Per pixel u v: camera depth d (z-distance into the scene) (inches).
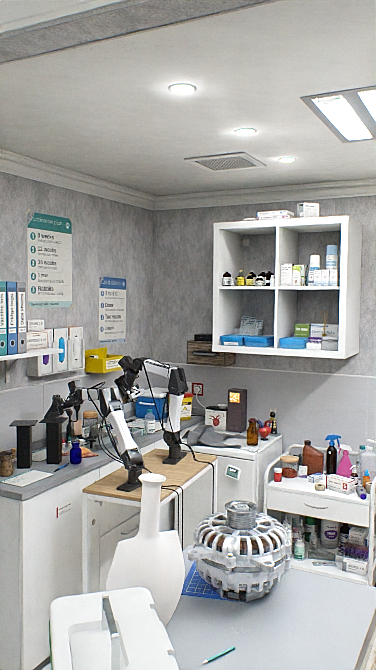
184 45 62.13
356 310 134.11
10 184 113.60
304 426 145.26
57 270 126.78
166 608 59.64
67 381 130.95
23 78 72.11
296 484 129.69
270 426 145.00
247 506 68.50
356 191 135.89
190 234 156.97
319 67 67.90
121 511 122.48
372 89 74.63
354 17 55.73
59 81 72.99
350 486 123.63
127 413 152.56
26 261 118.24
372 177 131.03
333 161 115.51
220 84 73.54
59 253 127.17
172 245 159.66
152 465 113.57
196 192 151.71
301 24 57.19
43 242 122.45
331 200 139.40
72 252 131.18
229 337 137.07
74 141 101.69
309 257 142.56
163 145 103.89
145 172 127.15
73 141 101.70
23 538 96.34
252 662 55.26
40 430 123.56
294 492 126.28
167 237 160.23
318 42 61.22
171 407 116.81
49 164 118.49
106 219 142.34
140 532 59.52
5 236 112.89
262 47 62.51
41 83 73.75
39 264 121.59
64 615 48.80
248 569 63.72
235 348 136.23
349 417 140.07
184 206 156.83
